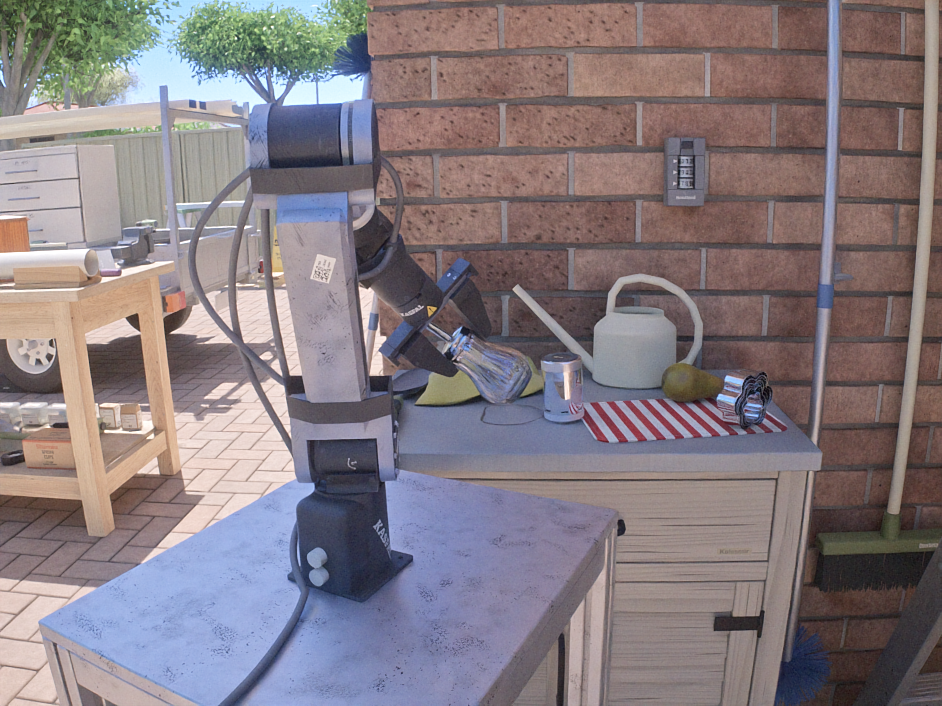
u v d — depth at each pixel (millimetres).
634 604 1054
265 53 25097
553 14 1251
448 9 1262
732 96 1259
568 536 775
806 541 1286
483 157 1317
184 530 2562
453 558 737
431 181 1338
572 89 1284
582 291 1368
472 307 917
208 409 3913
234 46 23802
